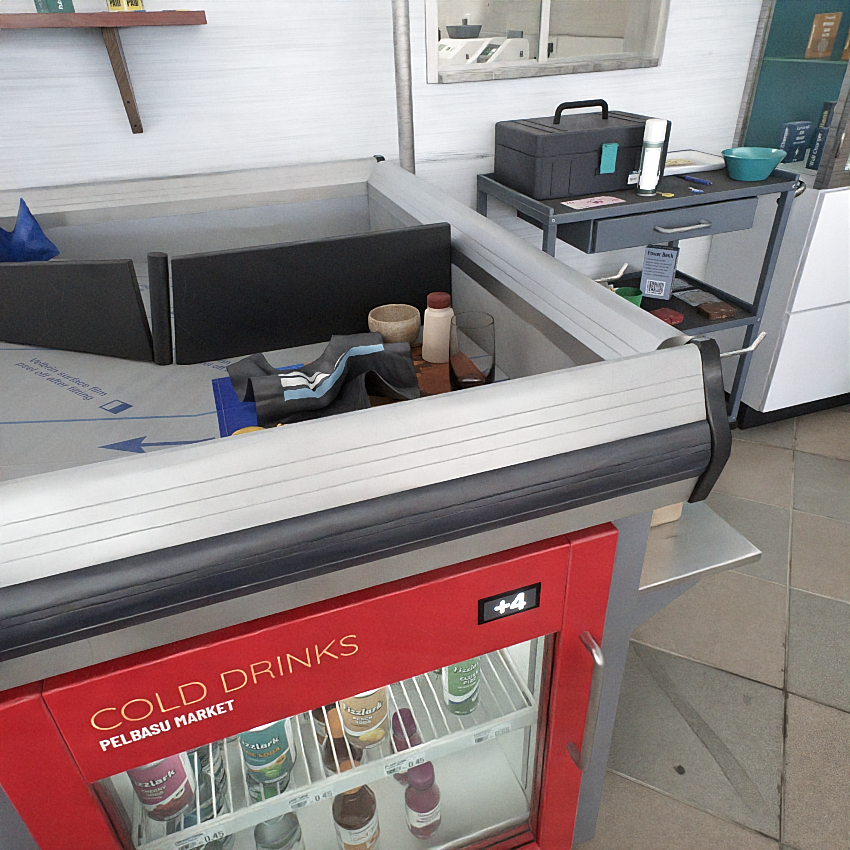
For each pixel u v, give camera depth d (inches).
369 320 44.24
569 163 63.29
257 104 63.47
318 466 22.87
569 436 25.57
